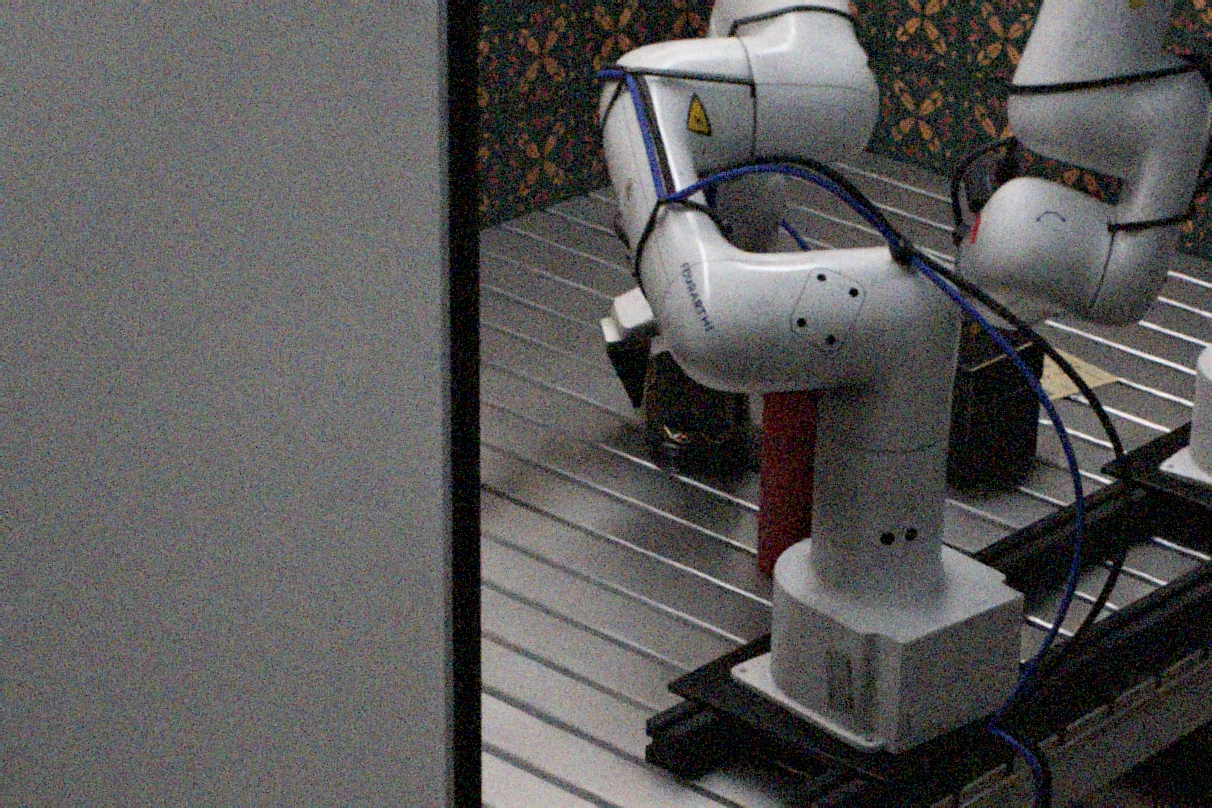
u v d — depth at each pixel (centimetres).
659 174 206.4
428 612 172.9
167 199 175.2
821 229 298.2
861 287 203.4
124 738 193.9
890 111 313.1
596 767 215.9
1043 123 218.8
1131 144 218.8
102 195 178.5
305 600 179.0
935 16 306.1
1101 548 244.6
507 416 261.5
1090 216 221.0
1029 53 219.5
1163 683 230.6
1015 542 239.3
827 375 204.7
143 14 171.4
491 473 252.6
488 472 252.8
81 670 194.4
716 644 230.8
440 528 170.1
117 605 190.0
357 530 174.4
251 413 176.7
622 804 212.1
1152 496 247.7
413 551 172.1
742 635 232.1
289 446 175.6
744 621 233.9
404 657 175.4
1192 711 236.9
